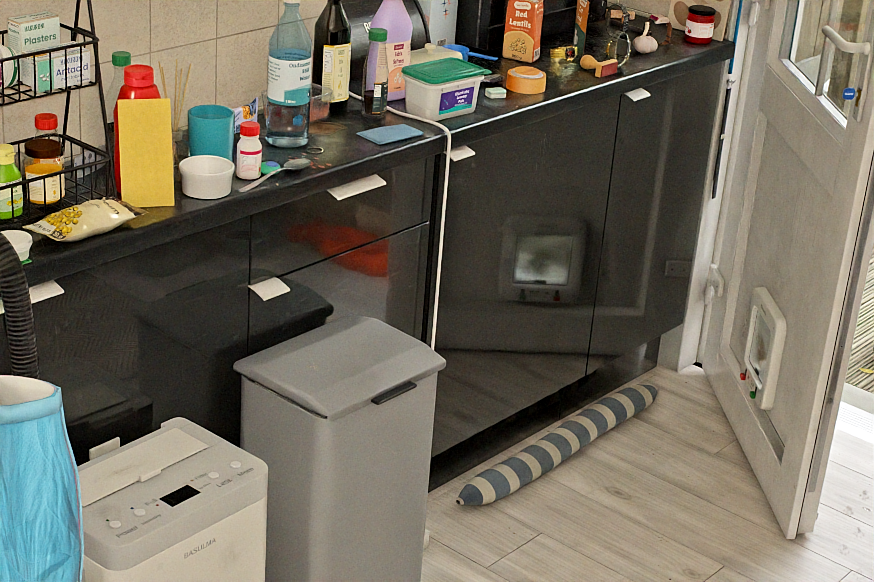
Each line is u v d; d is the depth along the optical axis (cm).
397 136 290.3
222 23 284.3
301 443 264.6
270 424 268.9
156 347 258.9
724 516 349.0
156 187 252.8
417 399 275.9
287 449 267.7
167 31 274.9
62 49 235.9
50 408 176.1
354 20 321.8
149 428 264.1
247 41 290.6
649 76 345.7
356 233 289.0
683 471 365.5
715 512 350.3
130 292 250.2
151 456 250.6
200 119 265.1
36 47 241.5
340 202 282.5
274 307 278.3
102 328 248.1
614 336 377.3
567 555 330.8
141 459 249.5
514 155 319.5
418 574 295.9
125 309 250.6
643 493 355.4
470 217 315.0
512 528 338.7
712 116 378.0
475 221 316.8
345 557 275.3
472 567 324.4
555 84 329.5
